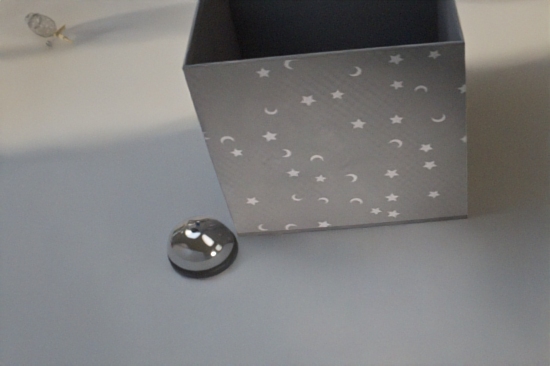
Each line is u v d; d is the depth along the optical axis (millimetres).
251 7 1046
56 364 824
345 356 840
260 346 851
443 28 1004
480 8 1309
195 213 999
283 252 950
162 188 1033
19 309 881
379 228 974
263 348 849
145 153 1083
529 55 1214
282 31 1079
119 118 1140
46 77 1224
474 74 1184
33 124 1138
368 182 919
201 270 914
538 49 1224
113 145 1097
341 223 967
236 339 857
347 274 924
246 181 901
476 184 1023
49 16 1360
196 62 828
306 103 826
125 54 1258
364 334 861
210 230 919
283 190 917
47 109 1163
